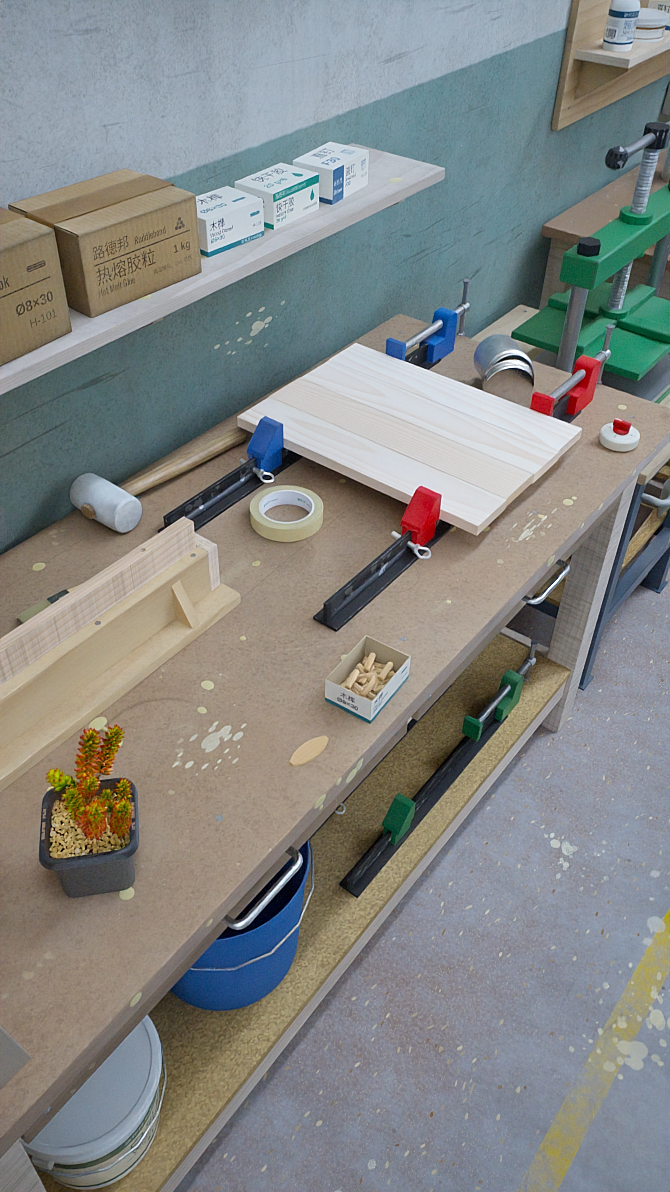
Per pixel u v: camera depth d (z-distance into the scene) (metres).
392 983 1.719
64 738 1.095
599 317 1.960
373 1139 1.532
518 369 1.611
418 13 1.631
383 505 1.450
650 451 1.576
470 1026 1.666
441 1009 1.686
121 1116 1.193
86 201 1.132
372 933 1.648
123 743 1.099
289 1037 1.510
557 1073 1.613
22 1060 0.829
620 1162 1.518
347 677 1.173
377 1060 1.620
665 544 2.357
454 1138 1.536
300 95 1.483
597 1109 1.573
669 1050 1.646
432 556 1.362
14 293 1.015
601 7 2.098
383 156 1.581
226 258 1.267
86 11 1.136
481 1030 1.661
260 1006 1.473
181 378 1.535
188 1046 1.428
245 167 1.452
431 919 1.812
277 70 1.422
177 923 0.935
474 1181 1.492
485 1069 1.614
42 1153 1.161
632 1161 1.519
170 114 1.296
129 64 1.213
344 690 1.119
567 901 1.847
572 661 2.005
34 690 1.067
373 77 1.605
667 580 2.560
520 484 1.399
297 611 1.270
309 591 1.300
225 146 1.401
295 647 1.220
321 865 1.657
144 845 0.999
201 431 1.633
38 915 0.939
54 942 0.919
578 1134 1.545
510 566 1.349
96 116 1.205
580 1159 1.519
